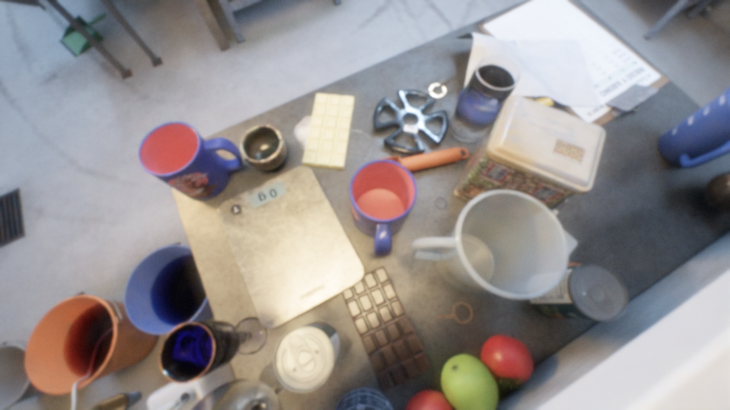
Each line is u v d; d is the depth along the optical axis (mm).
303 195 462
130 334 1017
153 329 969
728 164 490
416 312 418
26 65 1714
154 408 904
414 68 569
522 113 347
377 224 373
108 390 1130
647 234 451
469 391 325
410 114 533
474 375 333
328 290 413
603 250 443
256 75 1654
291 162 503
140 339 1071
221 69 1673
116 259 1307
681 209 464
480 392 323
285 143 477
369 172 412
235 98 1601
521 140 335
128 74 1665
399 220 373
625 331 355
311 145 505
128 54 1727
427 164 475
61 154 1499
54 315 990
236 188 488
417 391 384
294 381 305
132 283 1012
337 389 386
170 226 1356
